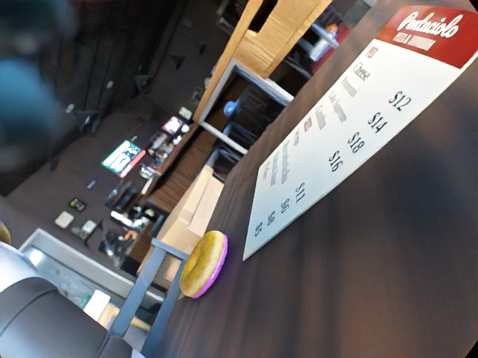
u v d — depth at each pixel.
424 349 0.089
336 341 0.130
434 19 0.210
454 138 0.134
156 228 2.914
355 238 0.165
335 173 0.230
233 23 5.402
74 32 3.118
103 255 4.145
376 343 0.110
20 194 3.938
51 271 4.202
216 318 0.276
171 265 1.005
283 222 0.265
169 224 0.986
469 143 0.123
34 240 3.228
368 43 0.344
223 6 5.341
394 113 0.198
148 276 0.754
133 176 5.421
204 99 1.216
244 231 0.359
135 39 4.825
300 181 0.285
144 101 7.104
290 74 5.893
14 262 0.207
